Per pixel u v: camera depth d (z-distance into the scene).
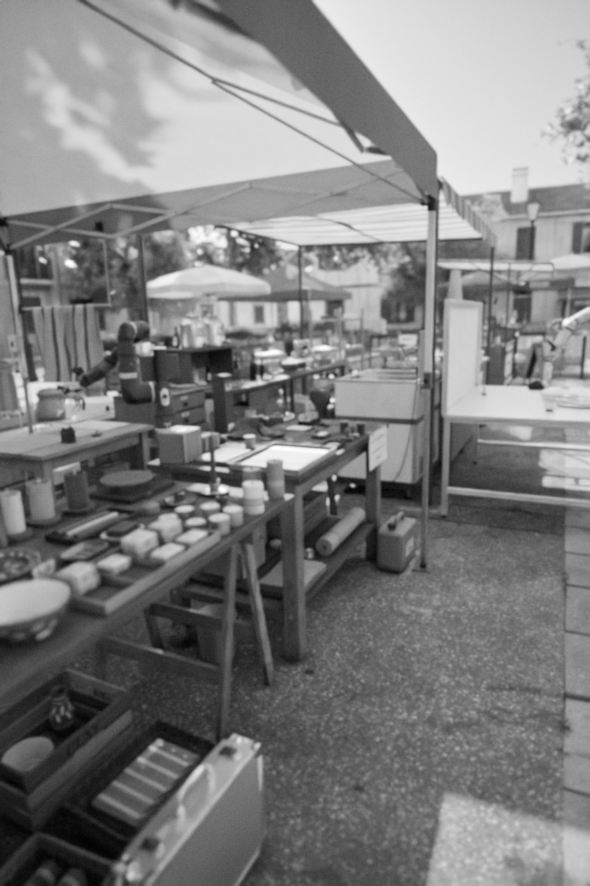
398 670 2.237
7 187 3.489
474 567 3.128
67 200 3.586
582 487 4.499
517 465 5.187
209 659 2.286
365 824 1.560
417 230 5.875
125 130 2.731
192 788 1.293
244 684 2.177
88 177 3.242
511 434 6.512
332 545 2.733
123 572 1.423
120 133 2.760
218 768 1.350
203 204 3.219
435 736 1.880
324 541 2.739
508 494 3.683
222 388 4.552
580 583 2.913
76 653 1.127
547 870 1.414
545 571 3.055
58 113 2.687
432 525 3.768
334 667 2.268
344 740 1.874
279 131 2.632
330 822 1.569
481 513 3.969
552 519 3.816
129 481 2.027
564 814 1.573
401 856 1.464
